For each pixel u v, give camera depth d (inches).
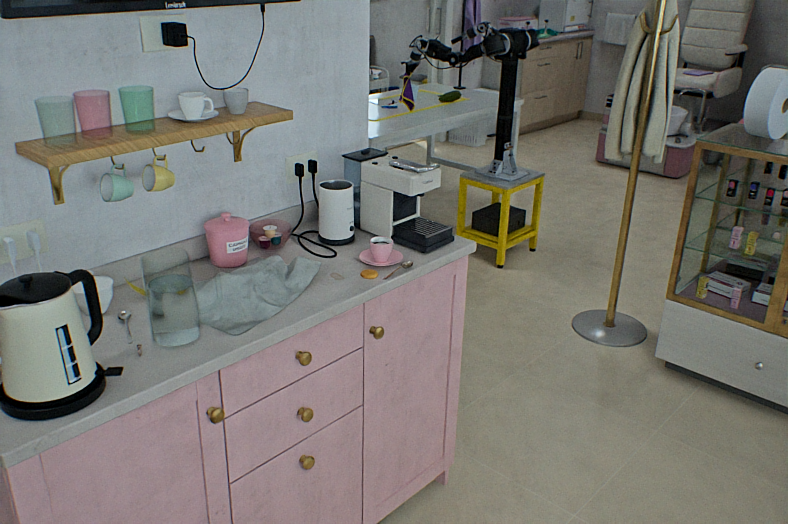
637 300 146.24
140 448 56.31
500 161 157.65
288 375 65.93
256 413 64.28
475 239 161.20
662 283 153.75
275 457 67.93
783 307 105.41
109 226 67.65
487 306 142.53
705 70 257.82
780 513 92.35
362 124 88.52
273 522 70.42
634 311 141.87
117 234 68.49
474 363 123.37
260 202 80.22
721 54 240.74
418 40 150.92
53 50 59.44
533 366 122.89
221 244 72.19
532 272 157.47
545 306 143.03
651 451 103.05
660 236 178.22
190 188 72.99
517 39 146.56
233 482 64.73
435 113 166.46
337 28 81.17
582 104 289.42
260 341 60.98
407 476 87.12
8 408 50.18
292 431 68.60
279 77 77.19
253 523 68.28
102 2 58.87
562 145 254.95
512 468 99.14
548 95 268.38
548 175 222.28
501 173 158.42
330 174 86.96
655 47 114.36
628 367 123.21
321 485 74.42
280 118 71.24
